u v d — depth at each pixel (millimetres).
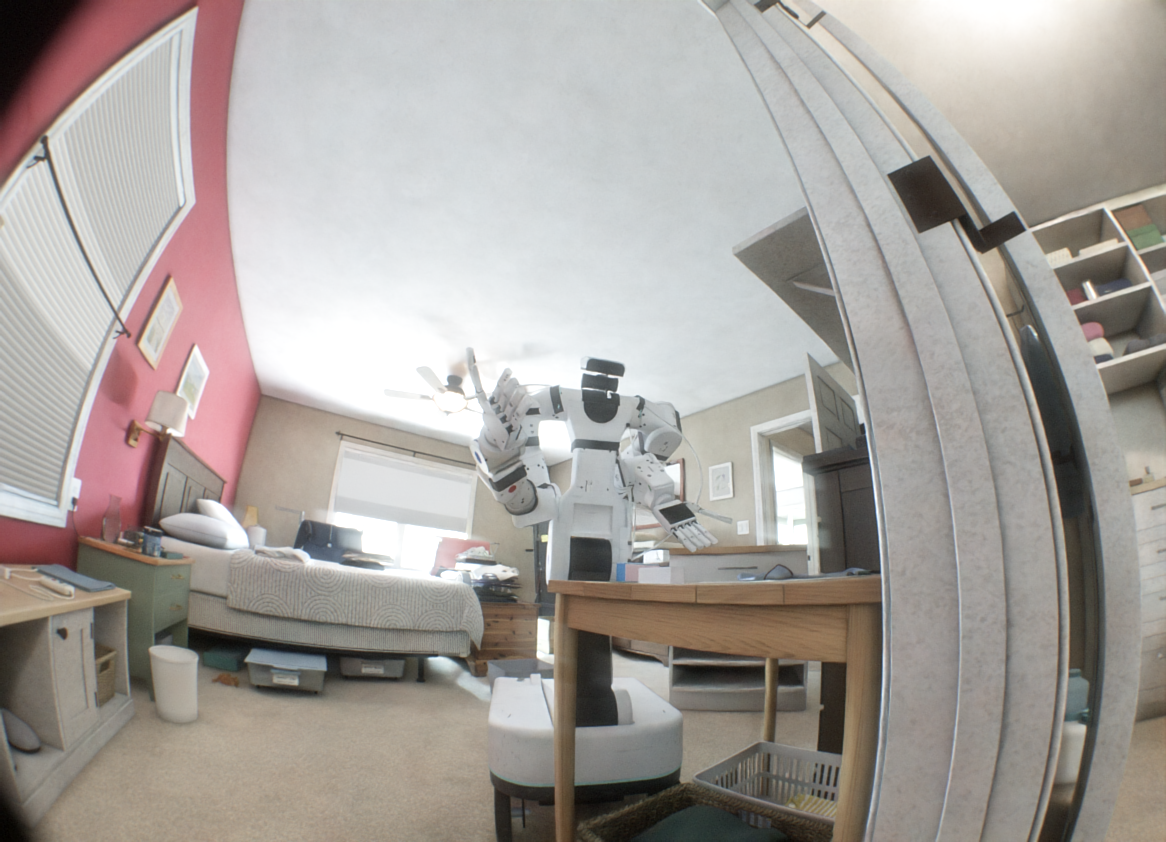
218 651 1343
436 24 822
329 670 1881
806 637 377
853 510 1136
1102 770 115
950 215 246
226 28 426
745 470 3568
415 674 2238
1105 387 1014
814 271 591
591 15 875
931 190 259
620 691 938
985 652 180
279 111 945
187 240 1048
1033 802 116
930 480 243
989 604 187
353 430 4369
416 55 925
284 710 1150
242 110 849
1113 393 1039
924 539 238
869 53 403
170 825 254
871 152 311
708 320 2671
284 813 544
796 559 2045
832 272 341
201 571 1315
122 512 962
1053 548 167
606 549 1098
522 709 924
